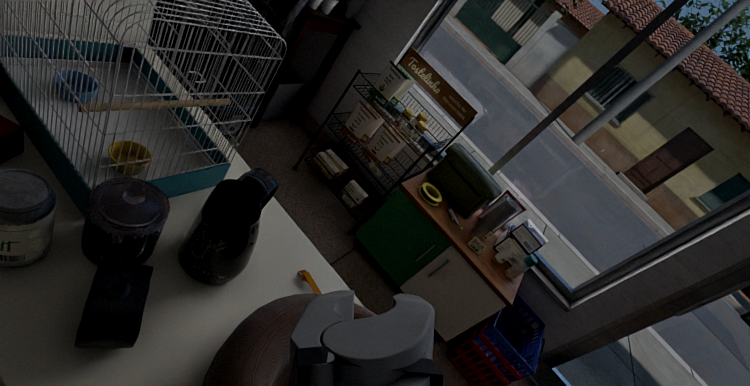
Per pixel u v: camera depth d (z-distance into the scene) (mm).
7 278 421
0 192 369
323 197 2048
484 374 1704
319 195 2039
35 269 443
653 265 1591
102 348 432
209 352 498
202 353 492
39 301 425
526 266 1591
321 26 1807
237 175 743
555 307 1869
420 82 1880
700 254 1492
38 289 432
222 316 540
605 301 1735
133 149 609
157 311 493
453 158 1724
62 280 452
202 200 653
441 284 1686
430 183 1807
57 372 395
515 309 1938
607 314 1746
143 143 647
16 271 431
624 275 1703
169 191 600
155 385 439
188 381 462
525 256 1688
